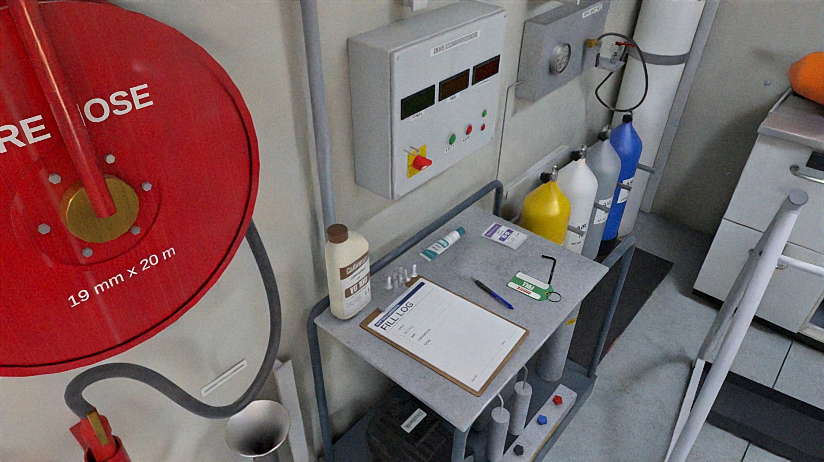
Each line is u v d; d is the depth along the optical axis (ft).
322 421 5.206
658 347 7.322
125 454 3.242
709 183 8.923
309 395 5.260
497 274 4.681
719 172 8.744
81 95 2.156
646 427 6.363
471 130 4.660
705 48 8.093
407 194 5.148
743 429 6.168
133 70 2.266
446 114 4.330
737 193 6.863
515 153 6.543
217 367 4.144
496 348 4.002
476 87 4.503
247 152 2.867
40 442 3.268
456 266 4.762
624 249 5.056
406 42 3.722
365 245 4.041
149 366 3.650
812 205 6.381
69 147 2.109
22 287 2.283
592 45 6.076
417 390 3.729
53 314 2.429
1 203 2.099
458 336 4.092
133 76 2.276
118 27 2.159
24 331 2.363
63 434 3.365
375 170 4.243
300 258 4.360
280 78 3.513
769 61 7.649
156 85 2.363
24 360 2.416
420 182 4.440
